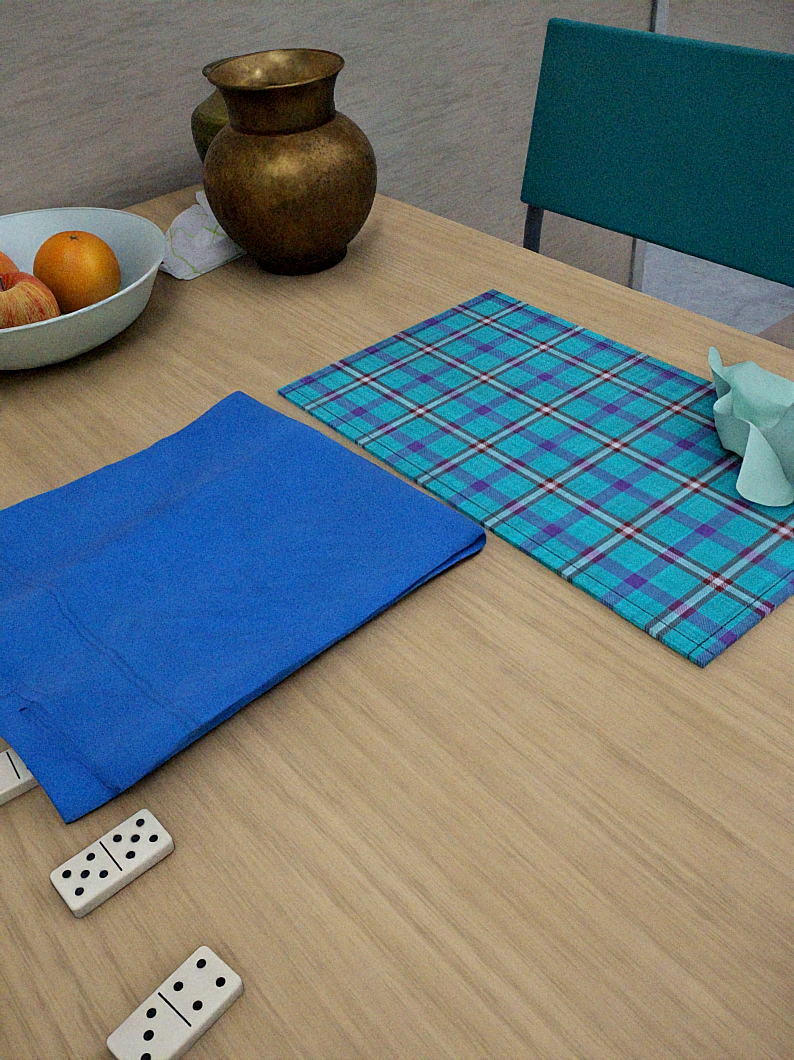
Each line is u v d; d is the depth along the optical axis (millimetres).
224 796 448
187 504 586
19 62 921
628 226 1145
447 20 1208
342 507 590
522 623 519
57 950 396
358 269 871
